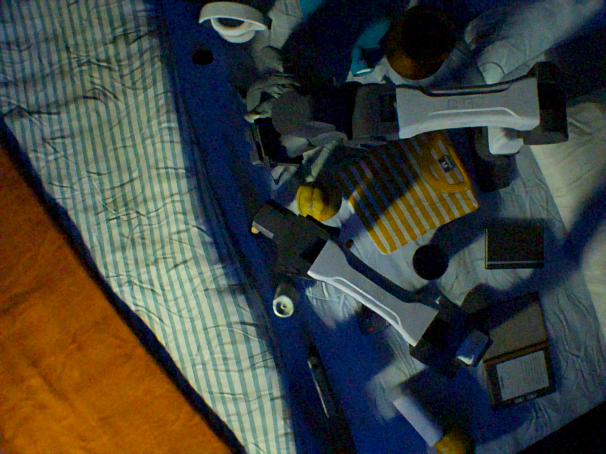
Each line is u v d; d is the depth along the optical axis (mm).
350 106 602
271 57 769
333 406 898
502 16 839
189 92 963
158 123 864
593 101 858
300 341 977
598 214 850
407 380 977
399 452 983
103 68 896
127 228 909
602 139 840
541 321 962
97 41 894
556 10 833
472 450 904
